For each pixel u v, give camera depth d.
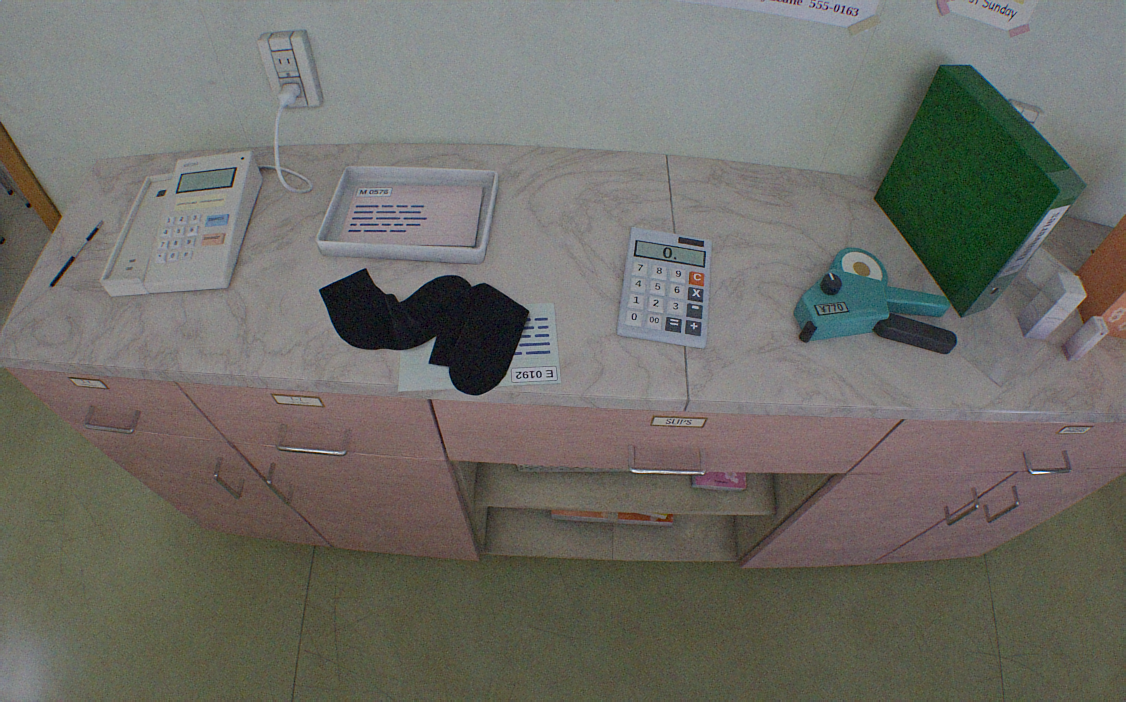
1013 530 1.230
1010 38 0.684
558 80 0.836
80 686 1.223
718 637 1.411
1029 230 0.642
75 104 0.821
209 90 0.832
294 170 0.901
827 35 0.738
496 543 1.422
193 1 0.699
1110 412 0.728
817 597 1.461
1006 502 1.053
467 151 0.927
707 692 1.341
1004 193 0.664
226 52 0.777
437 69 0.822
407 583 1.455
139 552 1.434
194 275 0.757
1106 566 1.473
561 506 1.176
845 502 1.022
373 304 0.770
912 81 0.778
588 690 1.341
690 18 0.740
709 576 1.490
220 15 0.724
